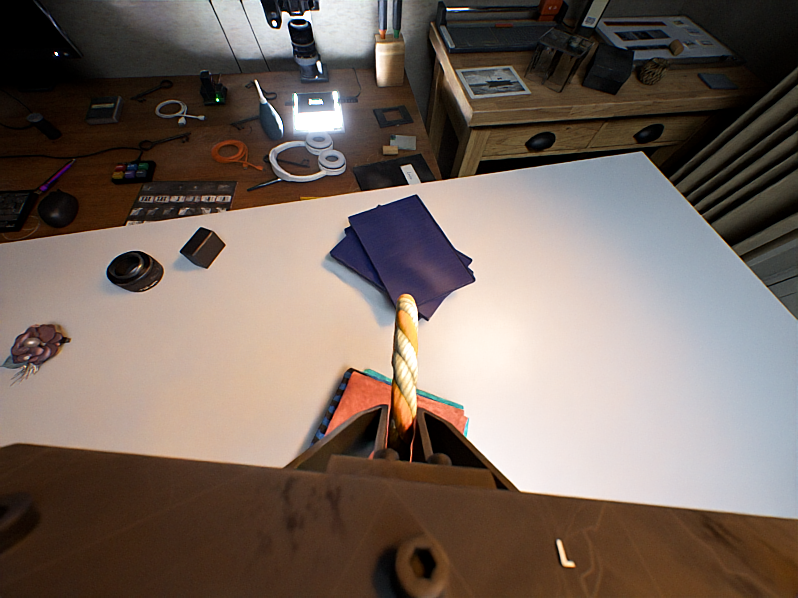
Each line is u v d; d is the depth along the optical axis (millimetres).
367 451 94
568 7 853
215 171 724
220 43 874
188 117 812
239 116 825
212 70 931
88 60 858
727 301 447
